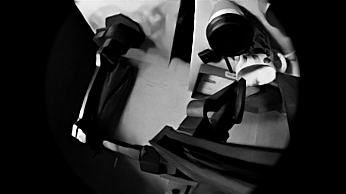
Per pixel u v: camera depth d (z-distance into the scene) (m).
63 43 0.682
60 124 0.762
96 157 0.605
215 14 0.092
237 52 0.108
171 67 0.798
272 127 0.514
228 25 0.077
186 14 0.741
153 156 0.178
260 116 0.568
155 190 0.488
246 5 0.102
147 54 0.494
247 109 0.542
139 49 0.465
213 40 0.106
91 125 0.262
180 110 0.677
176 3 0.199
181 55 0.828
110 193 0.478
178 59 0.817
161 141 0.075
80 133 0.184
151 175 0.536
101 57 0.276
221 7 0.088
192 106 0.079
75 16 0.686
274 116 0.538
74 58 0.903
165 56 0.470
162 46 0.401
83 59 1.054
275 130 0.498
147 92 0.751
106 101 0.611
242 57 0.139
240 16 0.069
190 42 0.870
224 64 0.287
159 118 0.676
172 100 0.708
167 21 0.268
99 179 0.528
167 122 0.660
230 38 0.093
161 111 0.691
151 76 0.793
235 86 0.102
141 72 0.819
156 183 0.510
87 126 0.243
